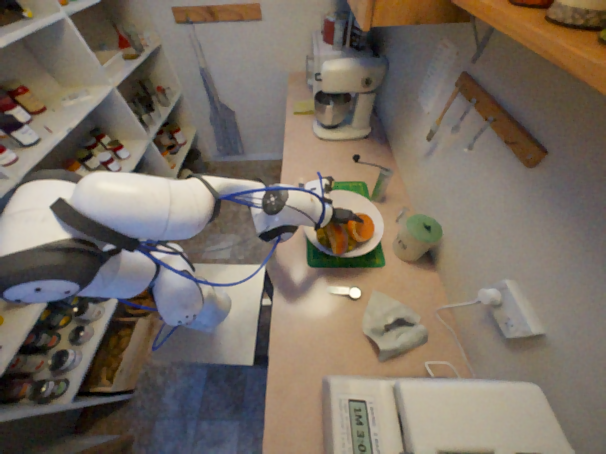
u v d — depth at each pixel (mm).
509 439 328
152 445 1200
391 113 1176
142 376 1382
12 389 925
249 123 2176
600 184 353
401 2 577
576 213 384
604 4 276
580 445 382
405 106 1016
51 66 1128
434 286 756
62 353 1009
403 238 748
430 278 773
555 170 416
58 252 280
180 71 1799
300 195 472
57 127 969
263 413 1260
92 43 1398
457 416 345
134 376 1346
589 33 292
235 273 980
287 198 449
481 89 572
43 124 988
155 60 1718
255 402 1289
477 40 569
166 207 342
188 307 547
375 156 1156
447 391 363
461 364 627
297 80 1700
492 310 529
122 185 312
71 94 1123
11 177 783
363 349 657
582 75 260
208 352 807
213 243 1922
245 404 1286
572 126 389
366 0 588
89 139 1291
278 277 795
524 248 475
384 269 798
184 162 2363
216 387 1337
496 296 504
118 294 458
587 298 371
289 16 1508
